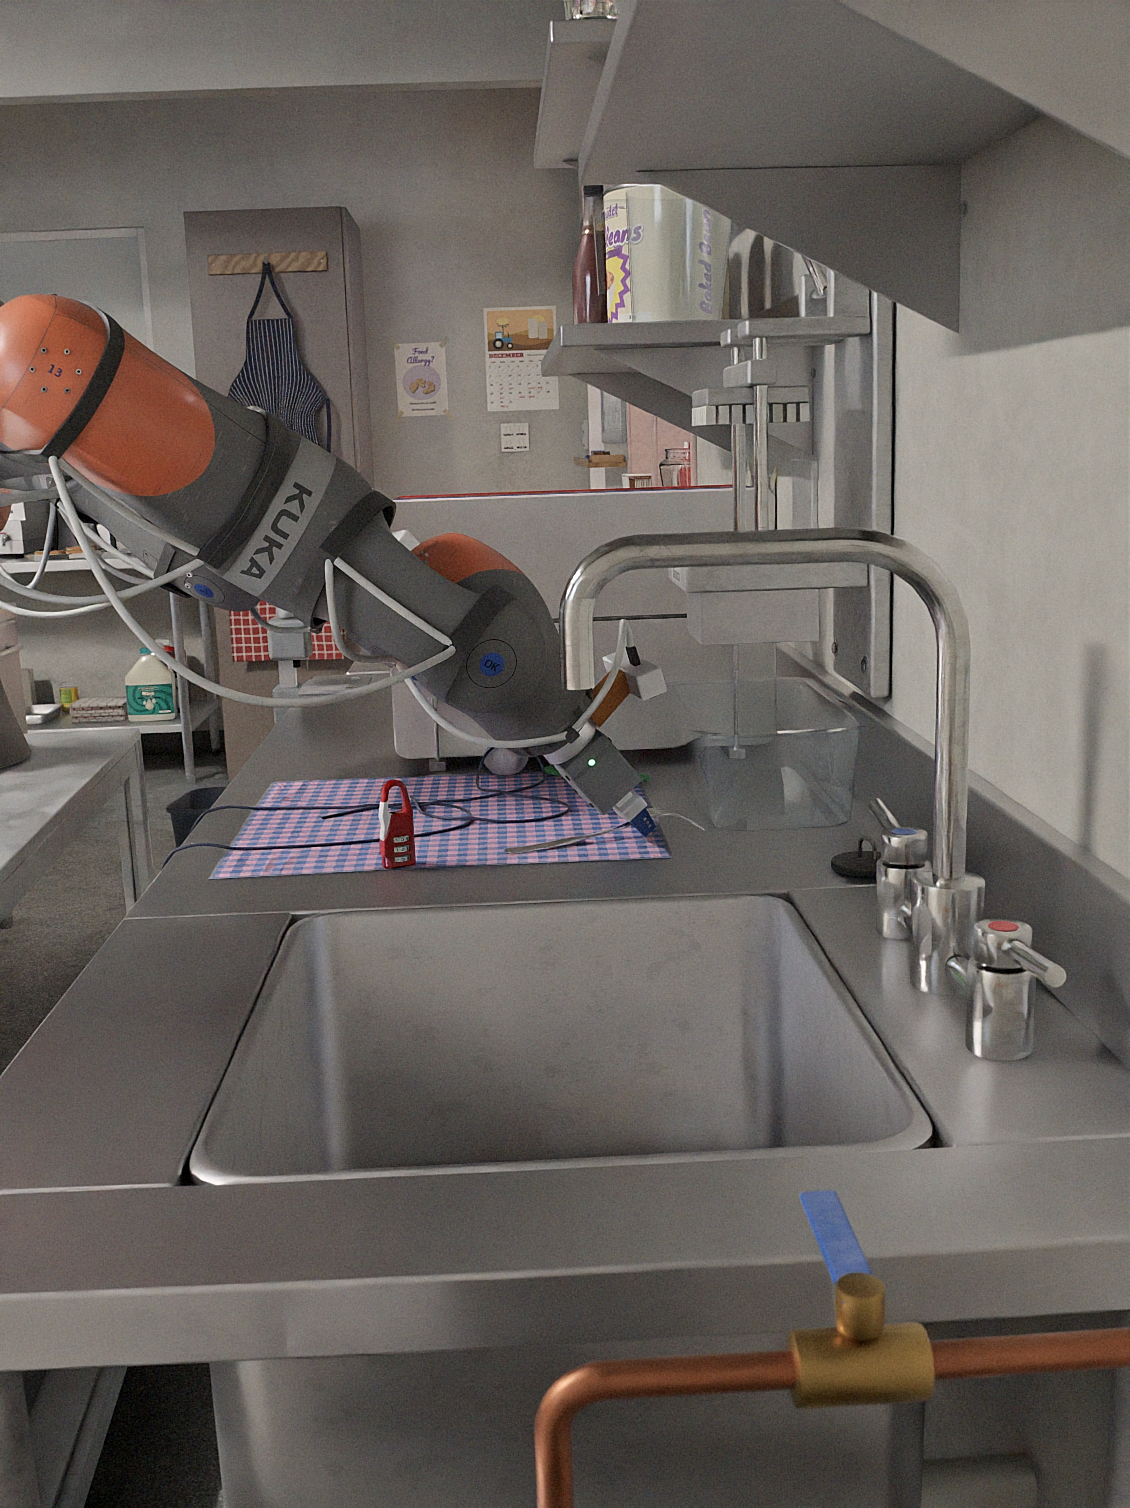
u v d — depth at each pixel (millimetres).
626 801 1353
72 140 5862
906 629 1373
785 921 1166
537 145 2125
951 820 965
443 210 5980
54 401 1059
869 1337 532
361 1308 668
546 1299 671
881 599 1412
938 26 636
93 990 1042
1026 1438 1118
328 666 5762
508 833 1424
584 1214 717
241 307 5465
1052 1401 1059
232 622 5627
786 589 1418
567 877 1277
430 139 5920
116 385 1073
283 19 4207
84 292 6042
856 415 1439
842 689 1580
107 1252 695
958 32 637
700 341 1651
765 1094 1239
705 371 1714
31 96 4224
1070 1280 681
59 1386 1802
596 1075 1237
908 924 1058
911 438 1328
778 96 898
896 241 1154
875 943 1085
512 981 1217
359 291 5840
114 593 1049
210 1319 667
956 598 937
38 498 1137
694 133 1001
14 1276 677
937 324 1234
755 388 1380
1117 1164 746
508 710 1278
